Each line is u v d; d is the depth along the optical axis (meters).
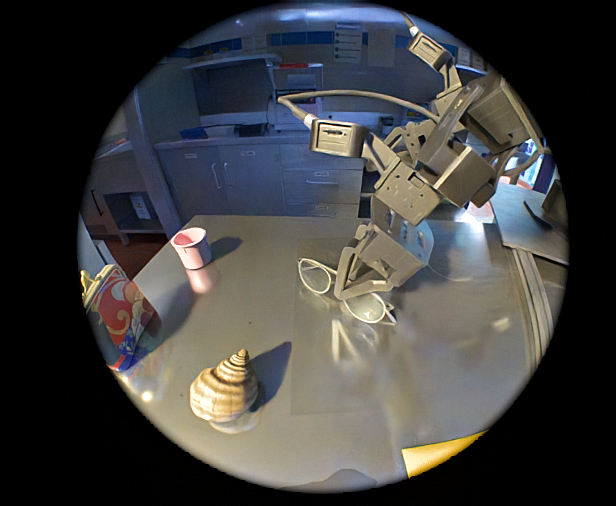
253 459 0.135
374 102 1.694
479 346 0.208
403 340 0.219
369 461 0.135
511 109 0.109
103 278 0.177
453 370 0.190
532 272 0.274
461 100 0.134
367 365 0.198
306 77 1.469
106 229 1.787
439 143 0.136
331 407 0.169
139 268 1.617
